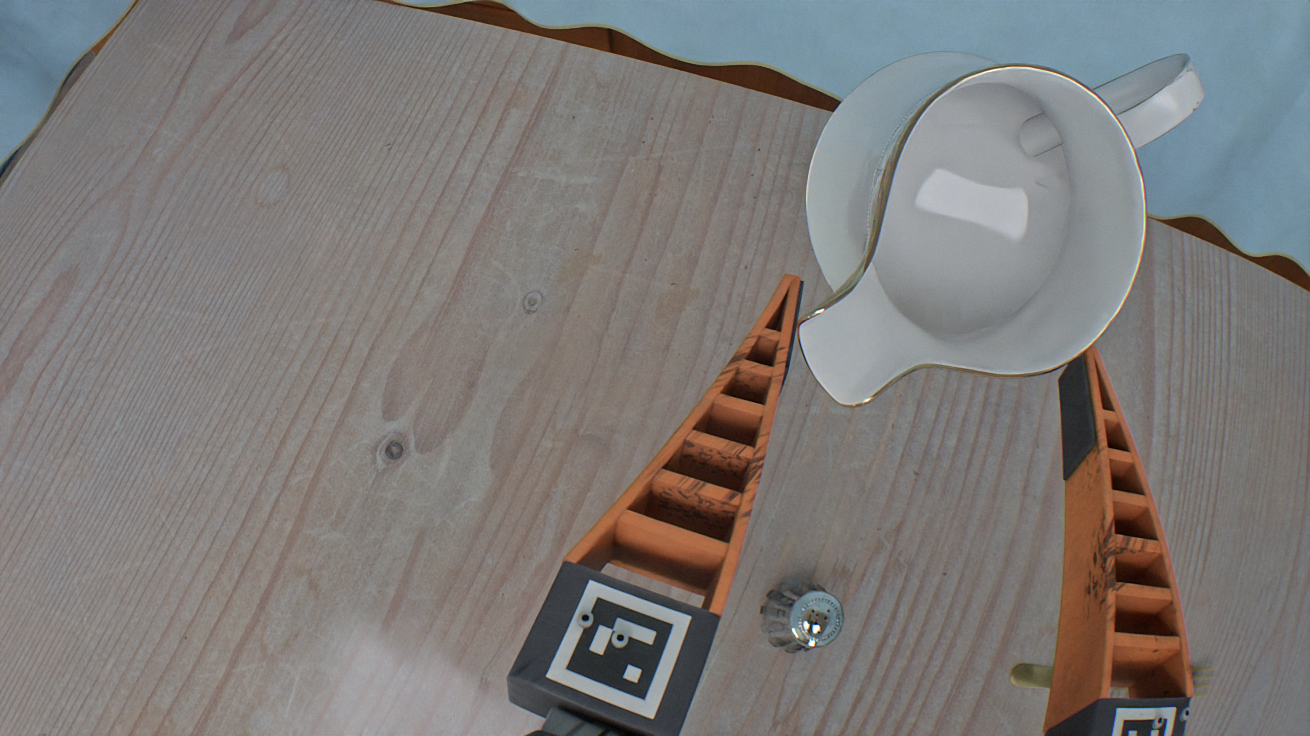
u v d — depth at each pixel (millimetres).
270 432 510
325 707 395
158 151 697
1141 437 300
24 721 433
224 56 738
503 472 447
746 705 325
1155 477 282
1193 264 329
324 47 698
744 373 137
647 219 506
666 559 115
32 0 743
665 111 546
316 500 473
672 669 92
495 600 405
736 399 131
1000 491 330
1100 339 344
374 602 425
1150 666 62
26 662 460
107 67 797
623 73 576
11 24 729
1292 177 237
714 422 135
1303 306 253
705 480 130
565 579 108
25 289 660
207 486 501
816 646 282
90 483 530
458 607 409
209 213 635
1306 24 172
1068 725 65
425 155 595
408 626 411
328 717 391
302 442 499
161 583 470
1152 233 355
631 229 506
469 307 515
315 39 708
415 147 603
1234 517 229
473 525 434
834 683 314
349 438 490
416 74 644
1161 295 334
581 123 565
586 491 424
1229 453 254
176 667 433
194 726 407
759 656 338
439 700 381
